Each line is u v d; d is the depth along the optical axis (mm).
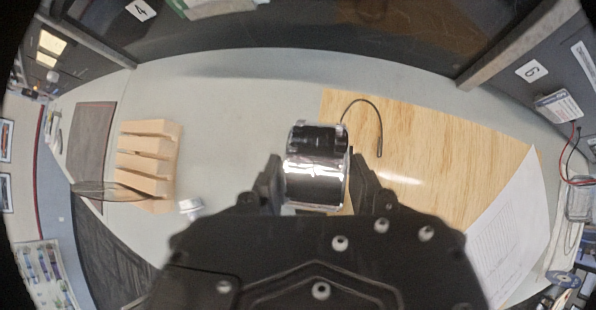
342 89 192
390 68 189
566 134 116
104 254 1268
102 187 133
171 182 196
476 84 151
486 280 148
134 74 237
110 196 118
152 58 222
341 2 120
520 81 113
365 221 56
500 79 132
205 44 198
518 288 132
